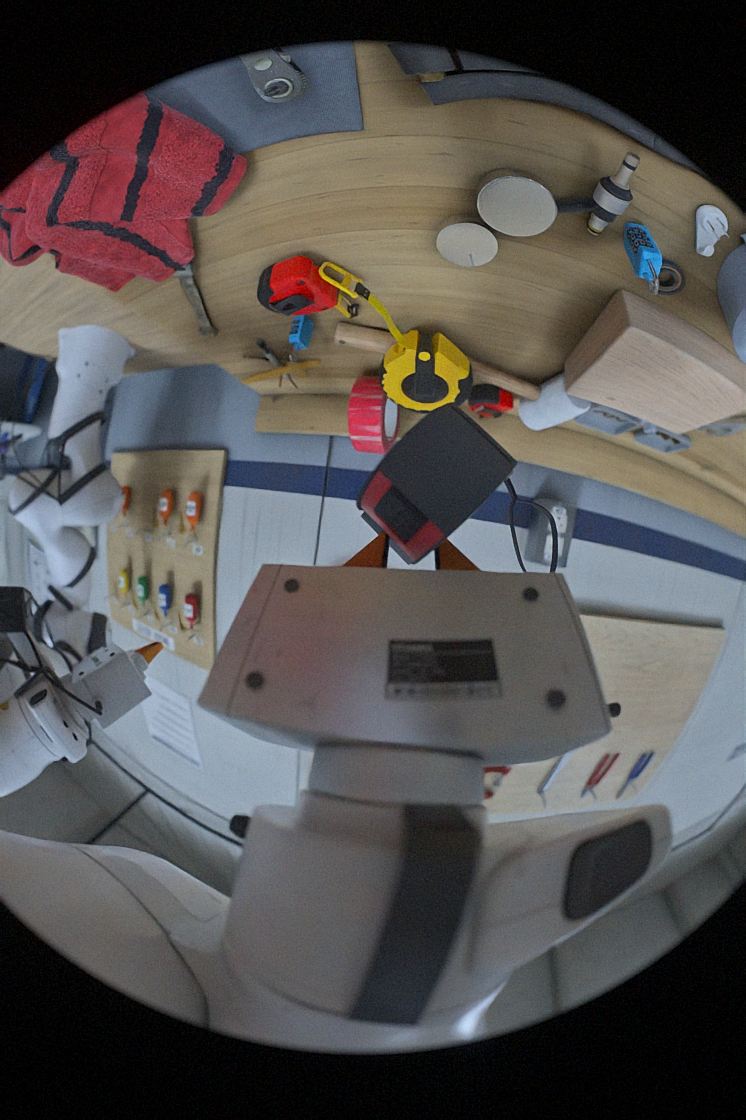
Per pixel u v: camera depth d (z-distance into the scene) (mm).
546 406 281
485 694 72
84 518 380
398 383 288
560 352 221
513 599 96
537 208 67
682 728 379
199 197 68
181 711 709
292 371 370
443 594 102
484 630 89
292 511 558
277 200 95
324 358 353
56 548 357
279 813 58
